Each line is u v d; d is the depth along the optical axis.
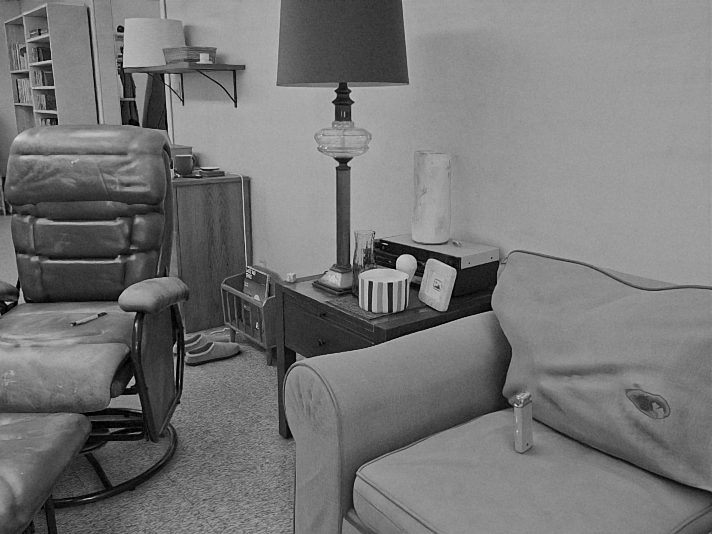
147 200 2.283
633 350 1.308
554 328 1.453
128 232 2.277
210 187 3.339
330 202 2.915
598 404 1.309
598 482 1.285
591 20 1.800
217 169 3.587
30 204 2.267
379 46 1.873
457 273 2.053
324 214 2.966
